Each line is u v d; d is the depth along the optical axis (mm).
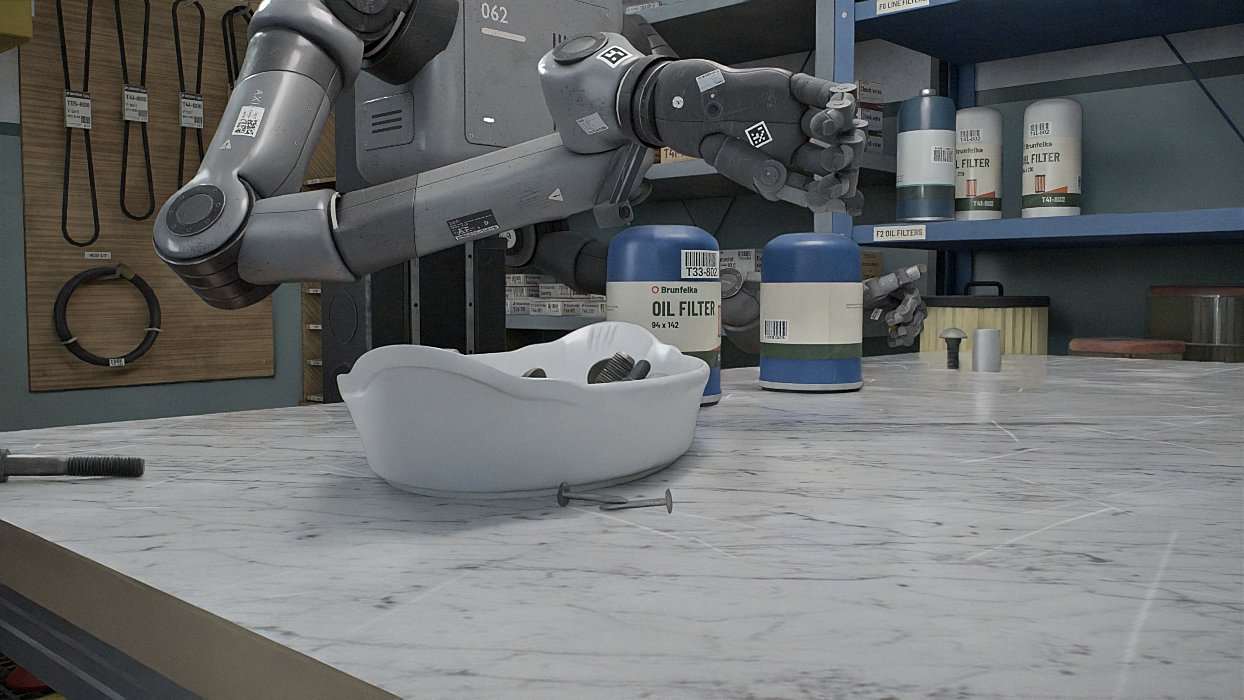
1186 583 330
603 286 1434
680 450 541
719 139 738
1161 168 1861
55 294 2533
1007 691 241
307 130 958
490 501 459
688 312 815
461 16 1093
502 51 1130
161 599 323
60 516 429
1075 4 1639
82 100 2499
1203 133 1814
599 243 1460
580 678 249
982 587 326
